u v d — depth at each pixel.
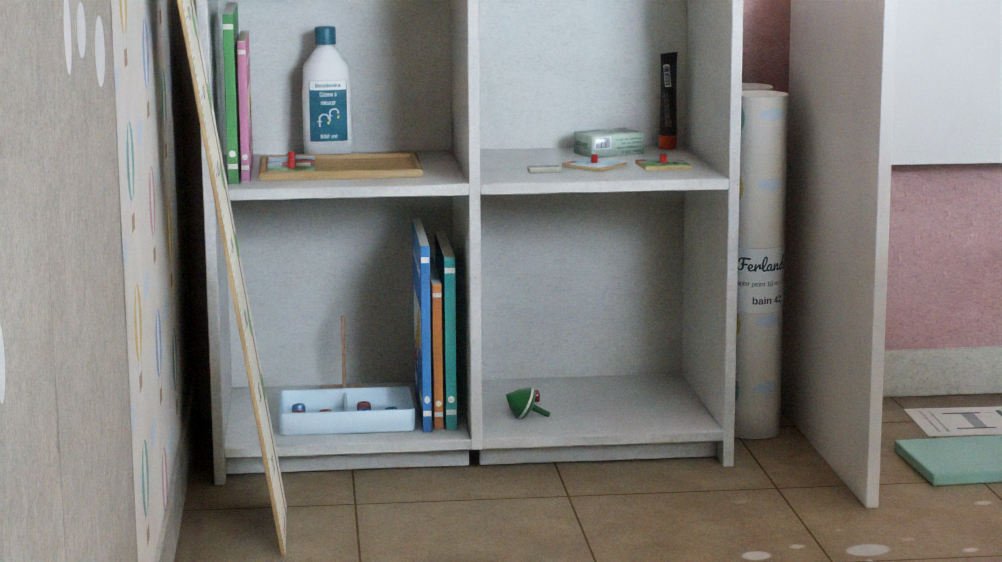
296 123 3.032
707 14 2.900
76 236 1.618
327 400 2.973
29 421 1.325
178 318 2.799
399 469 2.875
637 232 3.123
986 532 2.594
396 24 3.014
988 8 3.047
